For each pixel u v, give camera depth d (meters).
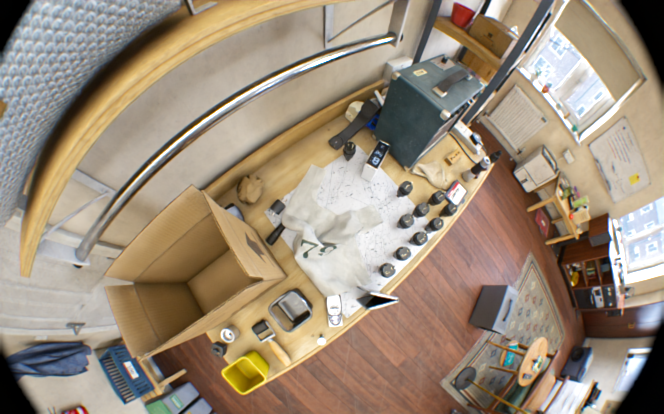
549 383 0.456
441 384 1.058
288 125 0.649
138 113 0.259
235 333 0.465
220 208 0.360
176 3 0.089
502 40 0.375
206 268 0.549
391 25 0.290
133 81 0.094
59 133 0.085
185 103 0.333
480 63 0.923
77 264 0.148
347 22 0.412
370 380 1.123
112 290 0.238
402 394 1.060
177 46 0.102
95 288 0.399
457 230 1.505
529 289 1.275
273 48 0.370
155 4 0.070
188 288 0.518
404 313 1.301
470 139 0.690
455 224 1.523
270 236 0.565
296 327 0.423
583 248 0.975
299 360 0.471
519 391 0.616
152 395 0.634
